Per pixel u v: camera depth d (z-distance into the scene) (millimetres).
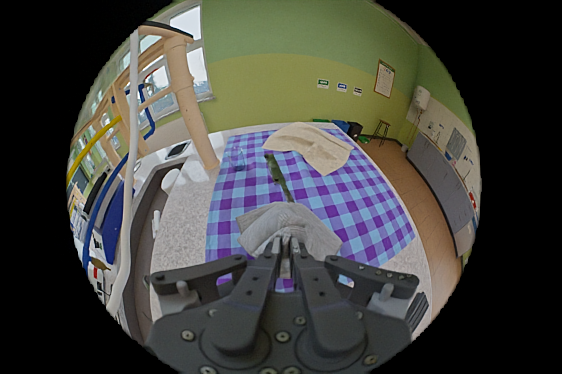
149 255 258
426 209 993
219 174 372
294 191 317
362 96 1605
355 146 467
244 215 262
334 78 1400
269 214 146
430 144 1031
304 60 1189
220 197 312
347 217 259
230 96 1526
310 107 1831
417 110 1280
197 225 259
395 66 835
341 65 1194
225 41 816
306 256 65
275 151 438
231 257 65
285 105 1777
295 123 613
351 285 159
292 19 609
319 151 407
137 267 206
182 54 121
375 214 254
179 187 344
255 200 304
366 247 205
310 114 1936
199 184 348
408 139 1950
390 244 194
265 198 306
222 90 1422
